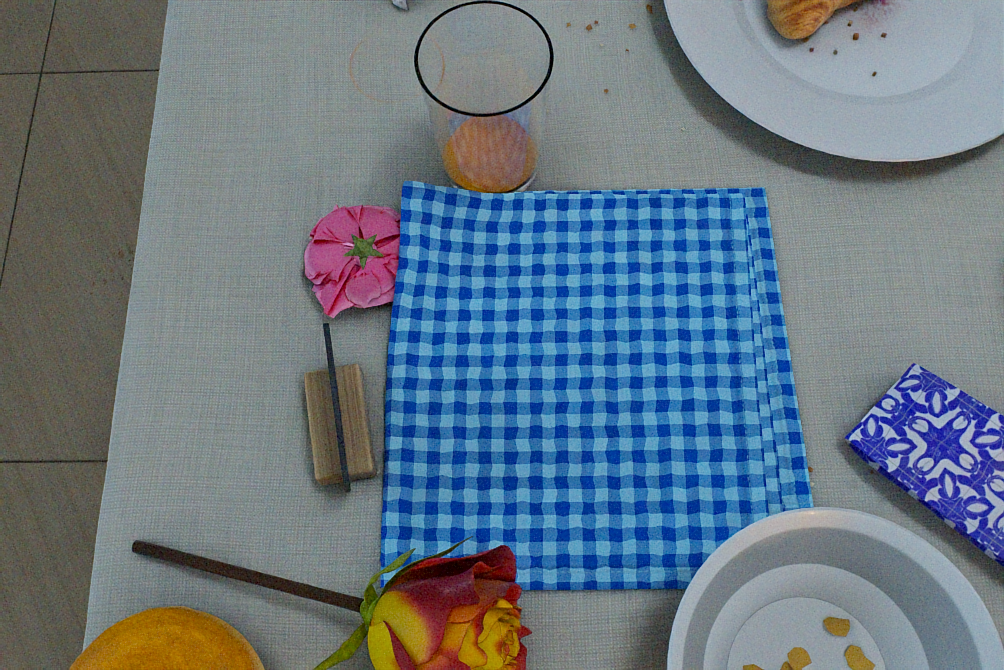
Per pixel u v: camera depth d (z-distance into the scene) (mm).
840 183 564
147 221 564
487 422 514
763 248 548
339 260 525
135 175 1435
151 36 1520
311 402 508
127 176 1434
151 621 454
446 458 508
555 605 485
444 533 494
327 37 606
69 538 1250
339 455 454
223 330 539
